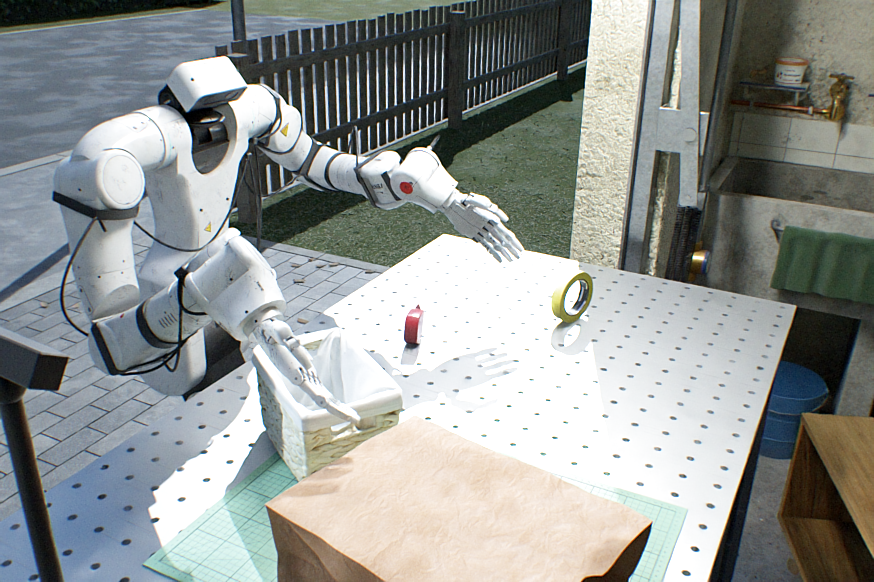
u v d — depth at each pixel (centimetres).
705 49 217.4
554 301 168.8
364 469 100.0
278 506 93.7
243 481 122.5
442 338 165.8
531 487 96.7
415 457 102.2
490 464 100.4
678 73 197.4
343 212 479.5
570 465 128.0
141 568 106.3
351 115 552.2
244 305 105.7
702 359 159.8
